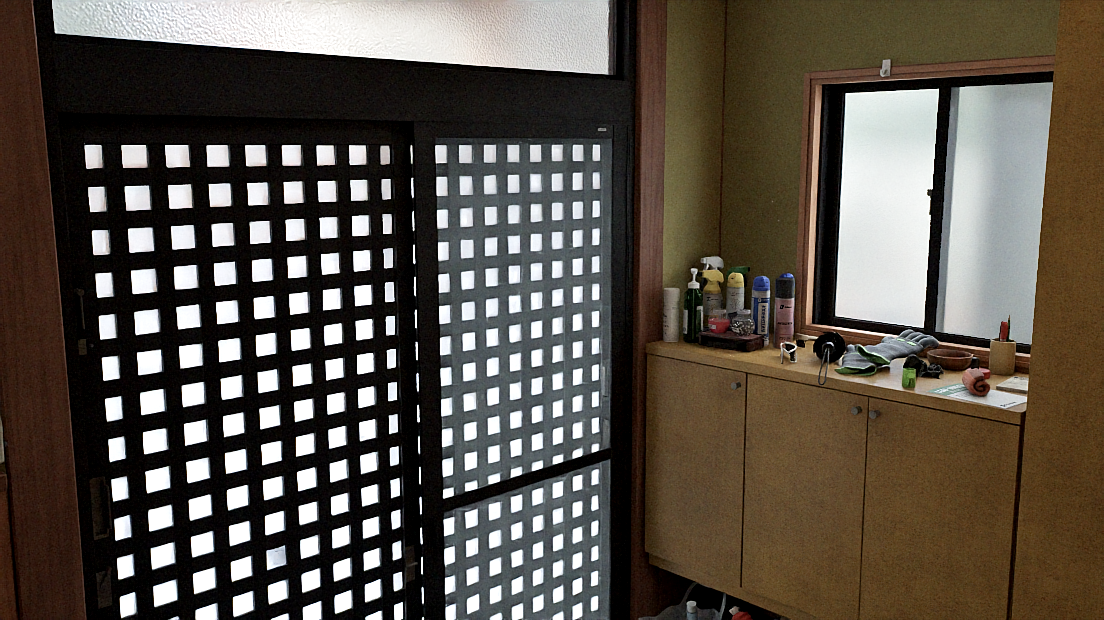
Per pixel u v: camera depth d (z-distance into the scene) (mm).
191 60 2109
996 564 2464
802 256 3225
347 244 2468
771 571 2952
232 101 2181
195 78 2119
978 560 2495
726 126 3392
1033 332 2335
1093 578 2307
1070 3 2200
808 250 3214
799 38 3155
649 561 3340
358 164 2473
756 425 2928
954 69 2808
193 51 2150
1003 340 2749
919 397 2550
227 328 2275
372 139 2481
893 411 2610
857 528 2728
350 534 2580
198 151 2180
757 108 3295
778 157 3260
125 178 2080
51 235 1940
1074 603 2344
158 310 2166
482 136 2686
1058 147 2250
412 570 2728
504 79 2710
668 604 3472
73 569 2044
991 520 2459
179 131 2143
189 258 2194
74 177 2007
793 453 2847
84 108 1974
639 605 3366
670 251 3286
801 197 3202
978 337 2908
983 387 2511
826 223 3243
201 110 2136
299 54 2322
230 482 2326
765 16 3234
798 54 3164
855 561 2745
